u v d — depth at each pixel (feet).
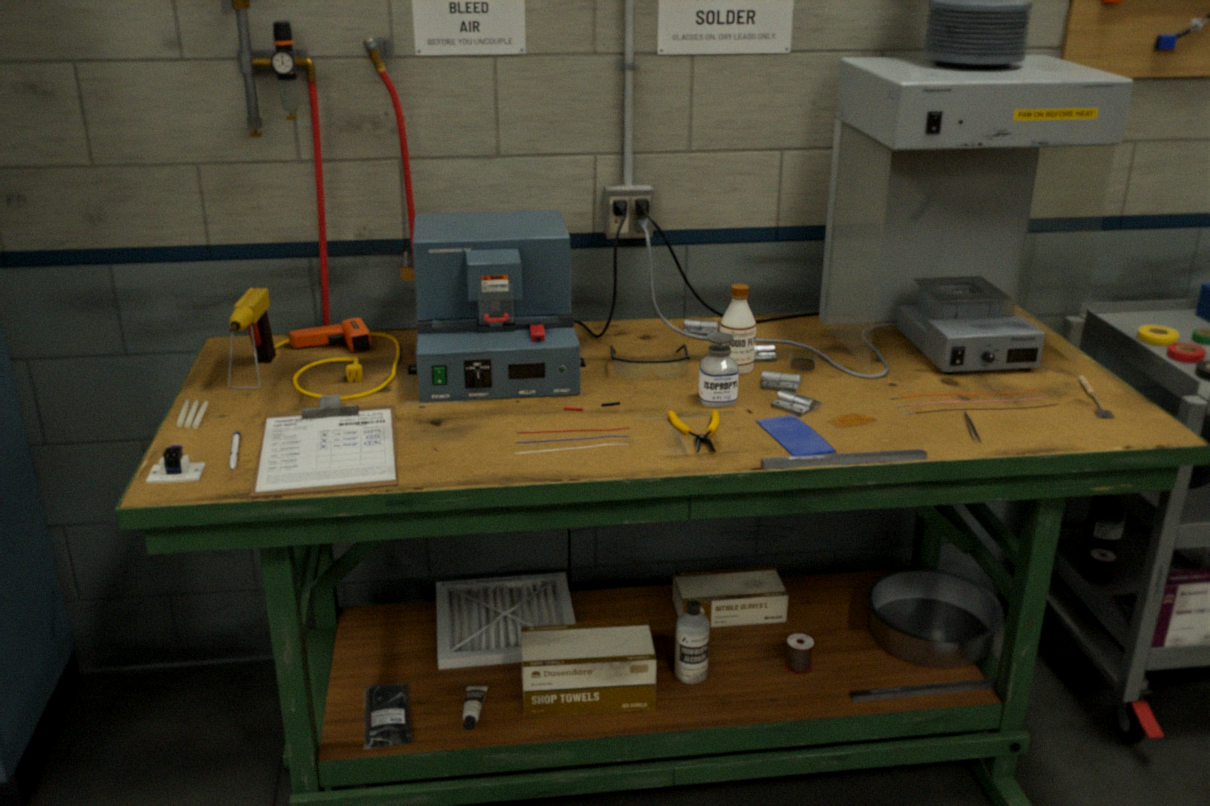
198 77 7.459
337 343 7.925
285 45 7.296
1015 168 8.005
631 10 7.576
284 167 7.759
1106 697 8.902
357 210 7.939
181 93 7.485
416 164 7.865
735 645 8.178
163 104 7.498
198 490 5.978
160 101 7.488
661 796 7.912
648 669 7.400
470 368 6.949
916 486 6.504
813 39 7.872
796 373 7.459
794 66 7.930
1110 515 8.978
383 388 7.206
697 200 8.225
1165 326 8.484
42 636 8.248
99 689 8.950
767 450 6.428
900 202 7.996
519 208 8.081
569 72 7.750
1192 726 8.595
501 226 7.487
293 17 7.388
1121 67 8.182
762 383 7.231
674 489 6.163
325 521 6.110
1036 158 7.995
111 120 7.496
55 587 8.550
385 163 7.835
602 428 6.685
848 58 7.623
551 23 7.608
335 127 7.697
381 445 6.440
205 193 7.760
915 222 8.070
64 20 7.222
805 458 6.256
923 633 8.308
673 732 7.331
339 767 7.101
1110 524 9.005
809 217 8.386
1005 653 7.539
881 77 6.944
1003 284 8.353
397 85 7.640
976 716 7.608
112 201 7.703
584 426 6.709
